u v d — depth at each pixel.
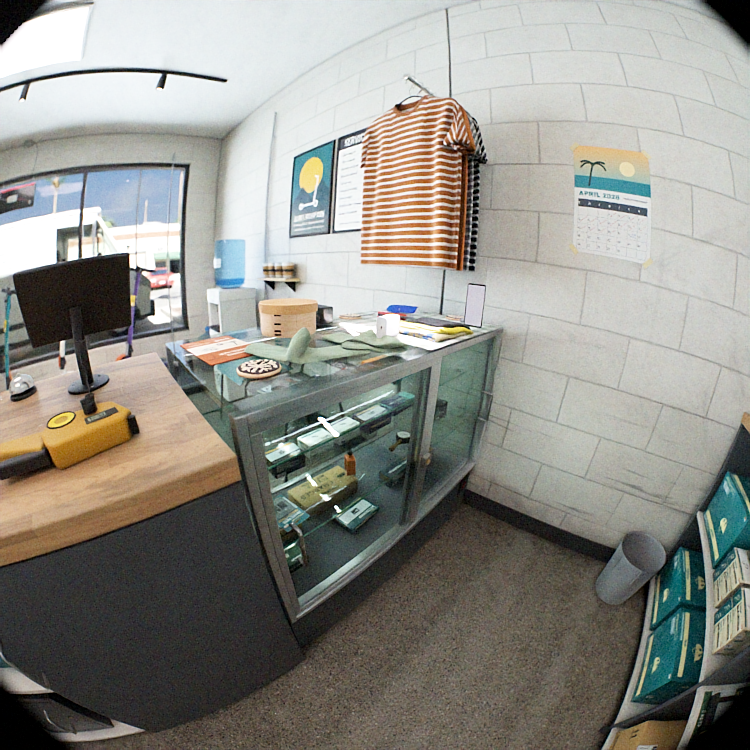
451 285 1.267
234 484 0.340
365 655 0.686
